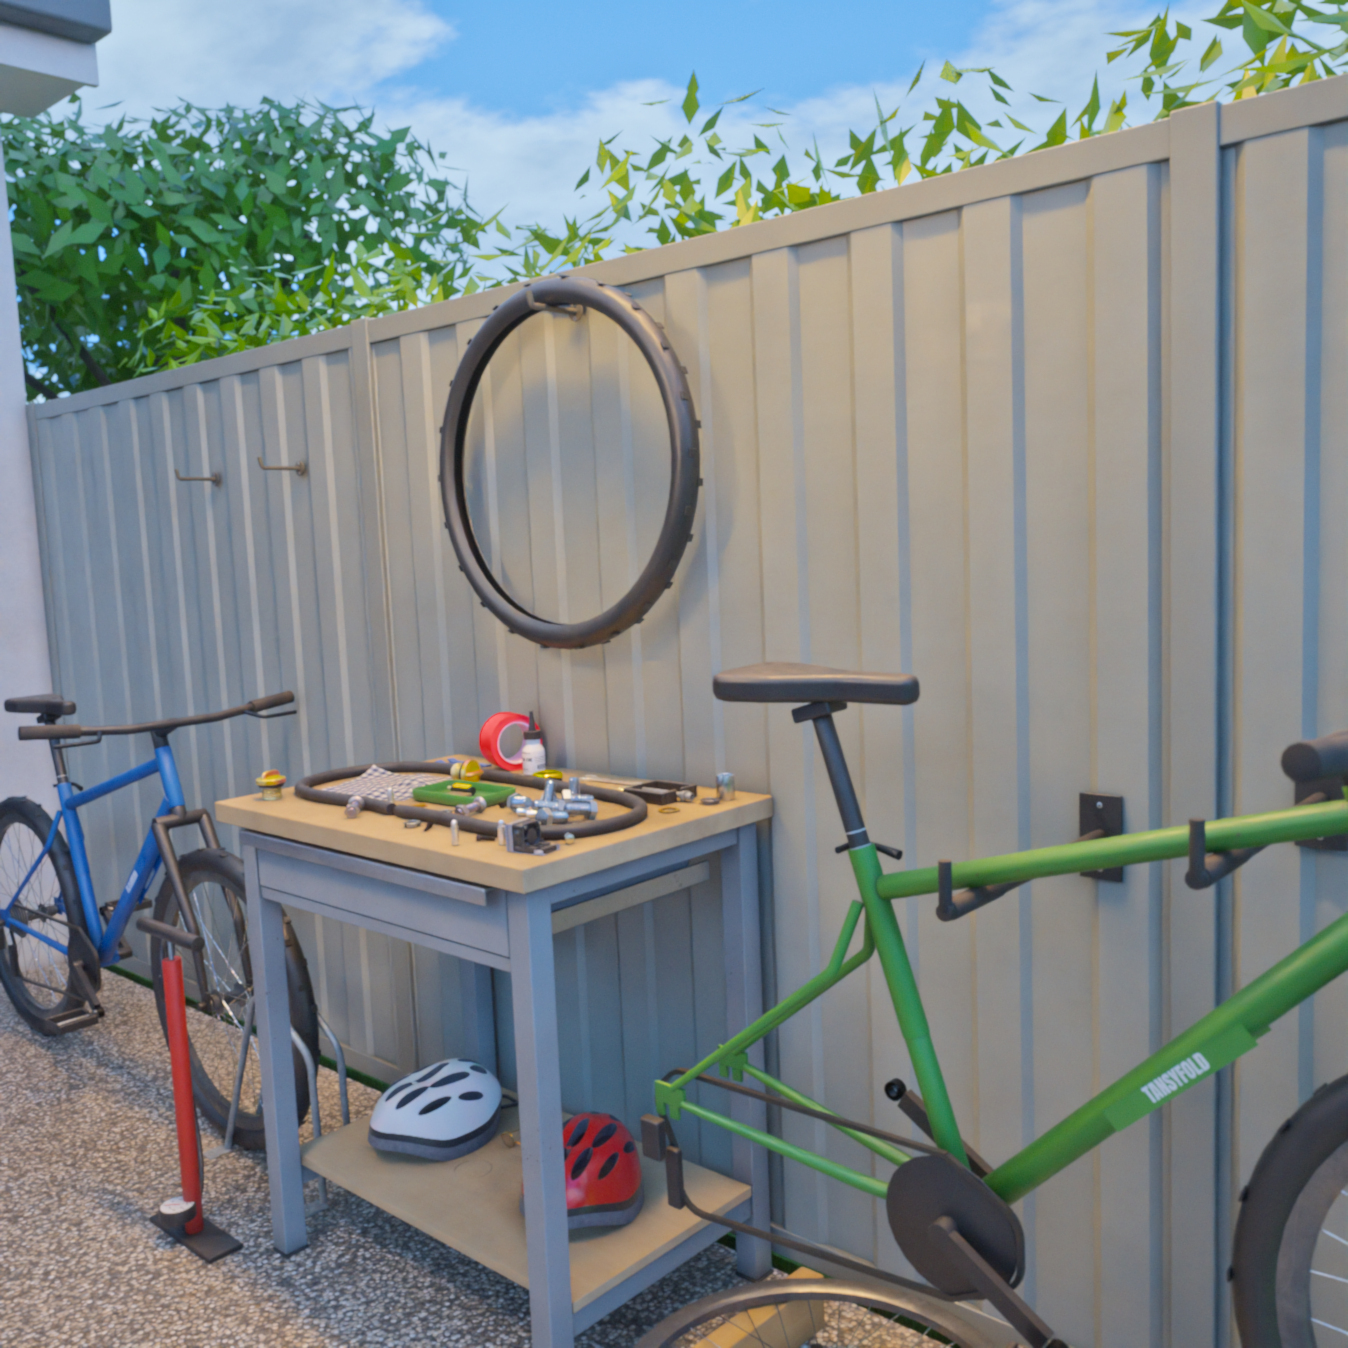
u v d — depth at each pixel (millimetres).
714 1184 2192
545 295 2252
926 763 1938
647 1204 2136
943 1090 1550
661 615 2276
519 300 2296
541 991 1794
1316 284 1504
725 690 1605
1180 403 1613
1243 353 1562
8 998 3815
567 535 2418
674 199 2752
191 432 3320
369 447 2790
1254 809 1610
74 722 4015
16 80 3653
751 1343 1931
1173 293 1604
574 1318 1878
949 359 1840
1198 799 1651
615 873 1906
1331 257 1493
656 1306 2149
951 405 1846
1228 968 1663
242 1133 2764
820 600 2039
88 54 3630
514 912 1788
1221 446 1599
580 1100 2554
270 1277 2284
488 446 2535
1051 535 1764
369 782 2397
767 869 2173
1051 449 1750
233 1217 2496
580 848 1820
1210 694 1626
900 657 1939
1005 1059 1890
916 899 1975
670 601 2258
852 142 2750
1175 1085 1331
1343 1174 1239
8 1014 3679
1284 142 1506
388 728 2855
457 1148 2324
